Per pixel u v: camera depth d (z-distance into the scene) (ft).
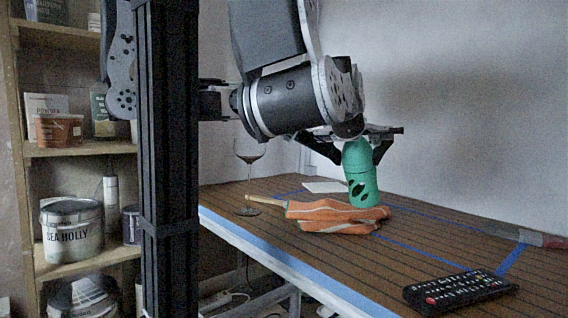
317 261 1.689
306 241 1.940
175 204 1.317
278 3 0.756
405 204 2.837
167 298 1.395
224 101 3.196
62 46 3.225
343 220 2.149
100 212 3.203
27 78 3.202
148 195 1.309
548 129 2.260
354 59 3.445
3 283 3.353
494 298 1.422
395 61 3.077
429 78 2.853
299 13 0.764
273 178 3.659
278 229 2.114
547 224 2.313
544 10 2.218
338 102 0.860
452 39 2.676
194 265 1.431
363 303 1.396
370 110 3.318
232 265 5.264
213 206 2.539
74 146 2.877
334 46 3.624
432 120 2.862
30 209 3.268
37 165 3.368
